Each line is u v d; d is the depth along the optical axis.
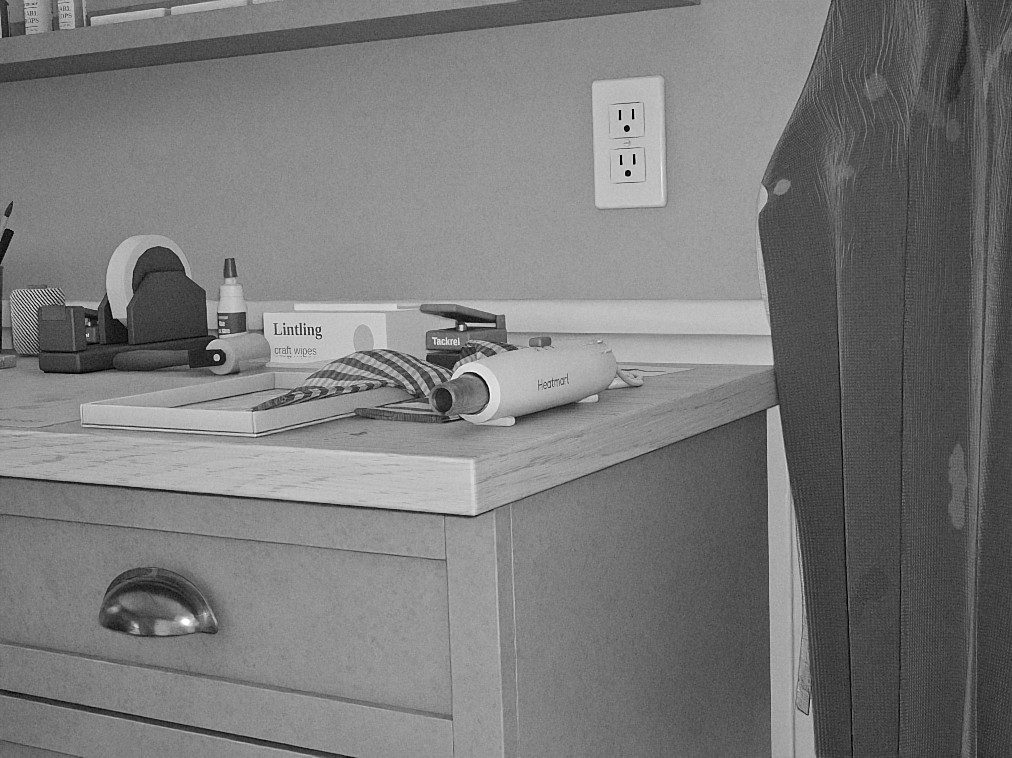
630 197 1.283
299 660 0.931
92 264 1.629
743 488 1.172
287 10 1.297
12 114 1.665
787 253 1.190
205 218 1.539
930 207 1.050
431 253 1.401
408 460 0.806
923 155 1.043
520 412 0.912
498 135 1.349
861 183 1.110
